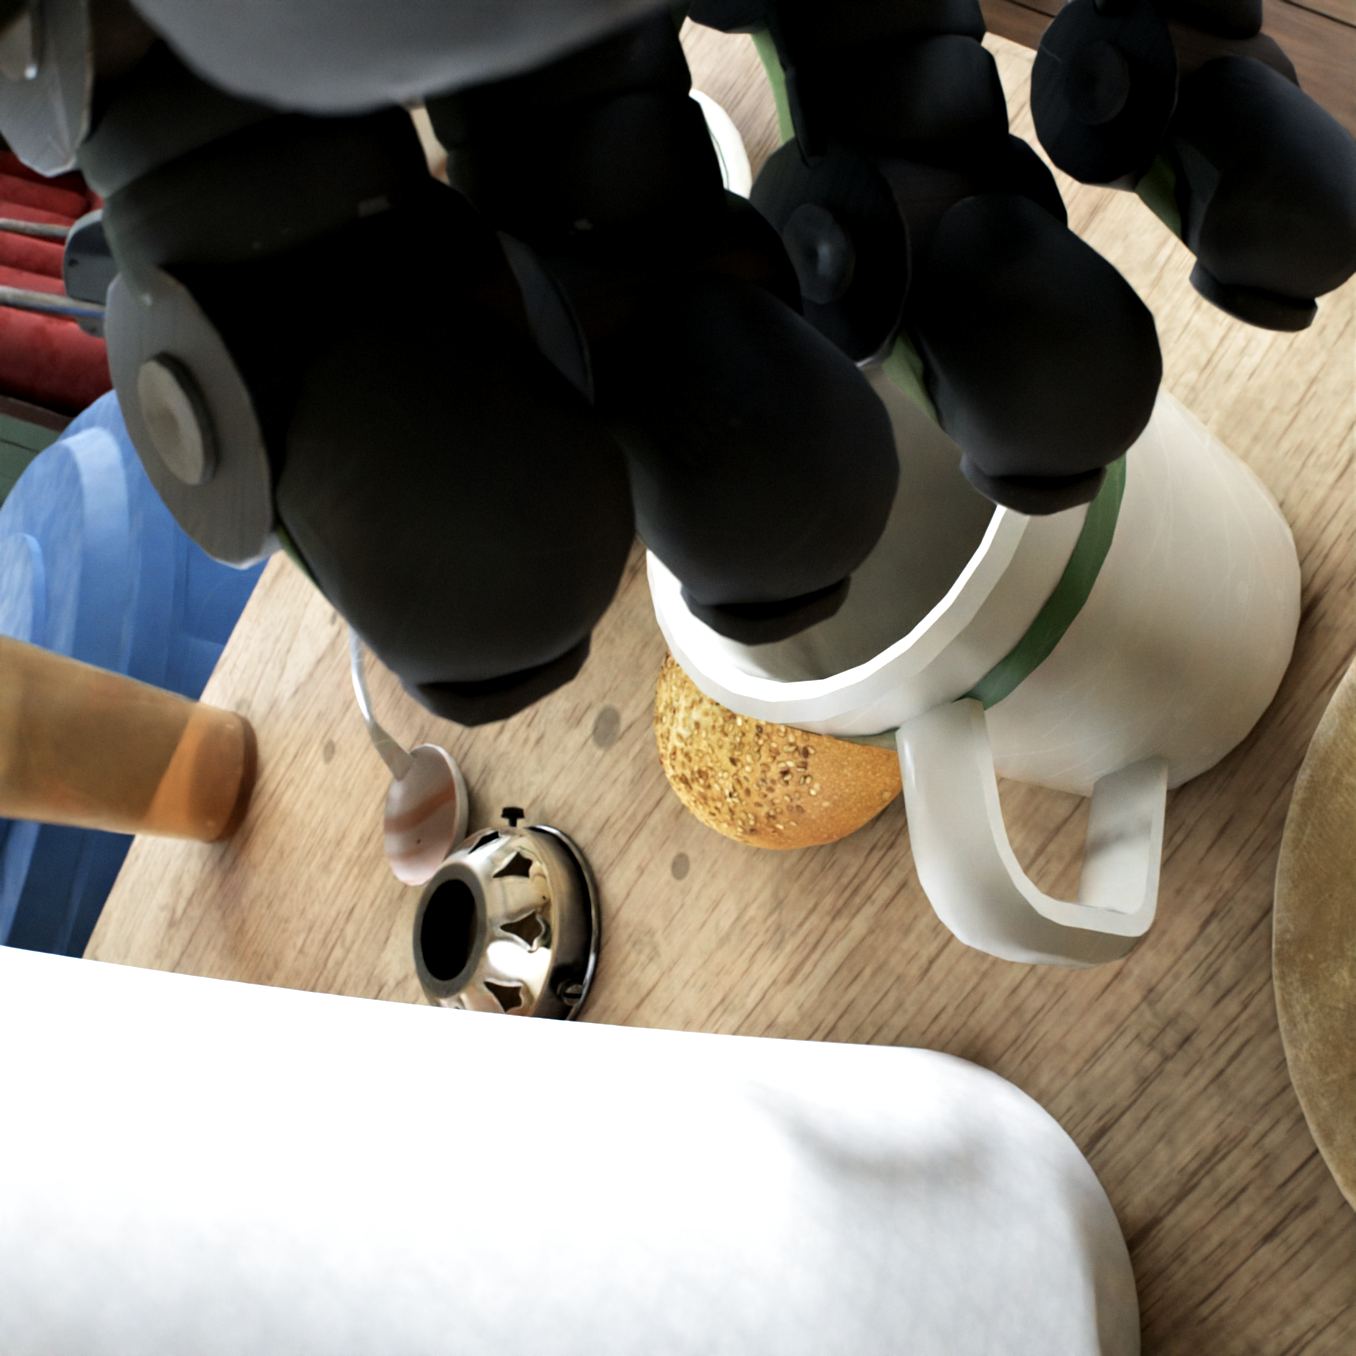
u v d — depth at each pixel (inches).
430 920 16.26
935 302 3.01
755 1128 8.03
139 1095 5.56
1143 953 10.06
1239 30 3.15
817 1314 7.16
